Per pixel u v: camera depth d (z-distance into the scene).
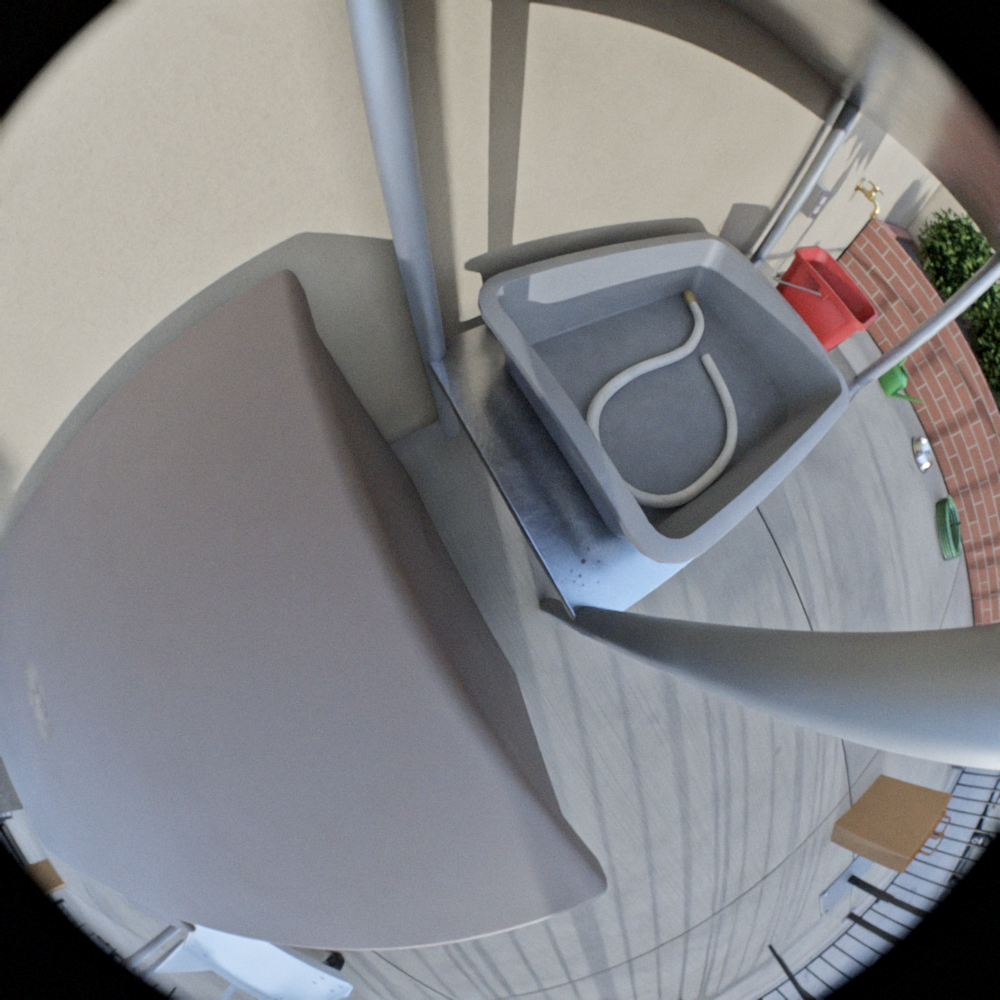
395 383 0.578
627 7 0.100
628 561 0.413
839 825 0.361
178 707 0.121
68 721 0.089
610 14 0.112
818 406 0.403
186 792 0.100
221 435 0.173
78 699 0.102
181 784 0.102
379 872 0.101
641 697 0.605
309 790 0.116
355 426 0.287
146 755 0.103
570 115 0.244
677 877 0.422
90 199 0.075
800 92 0.171
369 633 0.145
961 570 0.648
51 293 0.099
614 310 0.522
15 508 0.169
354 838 0.108
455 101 0.196
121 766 0.093
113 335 0.192
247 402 0.180
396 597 0.152
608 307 0.508
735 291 0.482
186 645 0.134
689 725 0.580
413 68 0.149
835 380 0.376
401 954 0.306
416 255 0.307
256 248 0.242
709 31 0.111
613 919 0.377
